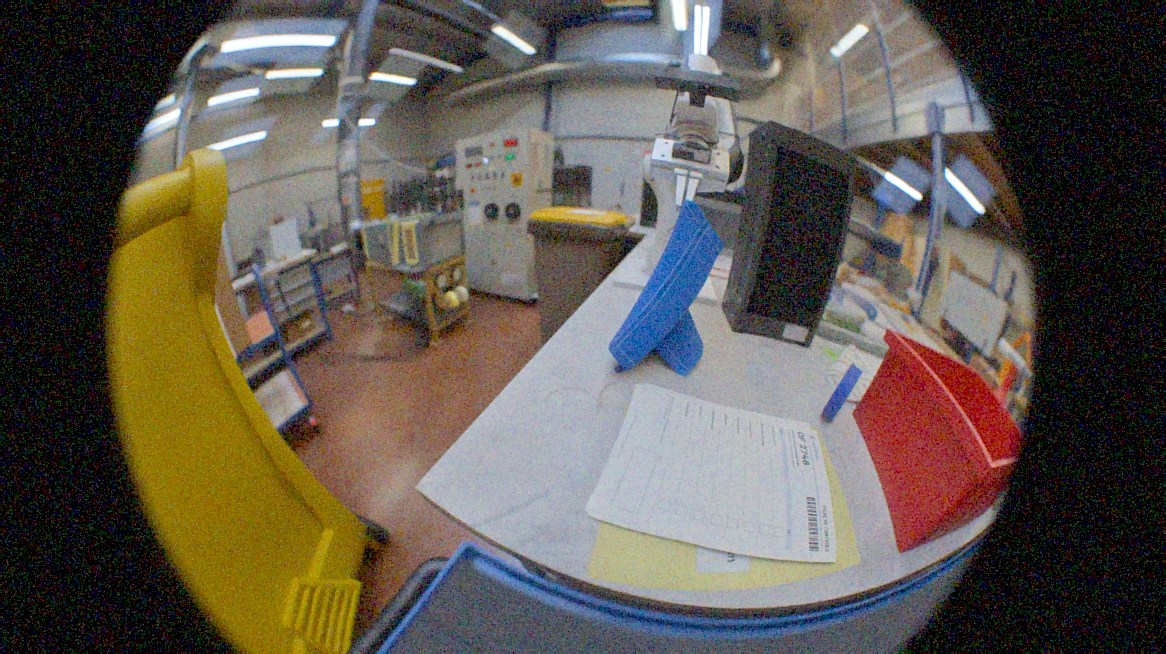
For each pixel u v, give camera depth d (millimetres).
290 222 1351
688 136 336
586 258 1413
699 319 588
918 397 130
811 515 162
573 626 60
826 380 370
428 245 1648
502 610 64
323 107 3577
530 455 271
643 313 355
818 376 386
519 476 246
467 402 1442
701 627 81
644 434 296
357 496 791
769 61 2716
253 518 165
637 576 154
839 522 140
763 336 527
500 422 310
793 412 313
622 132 5483
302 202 4315
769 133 333
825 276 412
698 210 321
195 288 115
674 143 327
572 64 4413
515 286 2511
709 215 1250
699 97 266
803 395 344
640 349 370
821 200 351
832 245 376
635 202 5292
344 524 456
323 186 4774
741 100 3945
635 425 308
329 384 1376
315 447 928
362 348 1802
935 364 155
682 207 325
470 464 252
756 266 461
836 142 2029
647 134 5298
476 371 1697
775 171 369
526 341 2055
